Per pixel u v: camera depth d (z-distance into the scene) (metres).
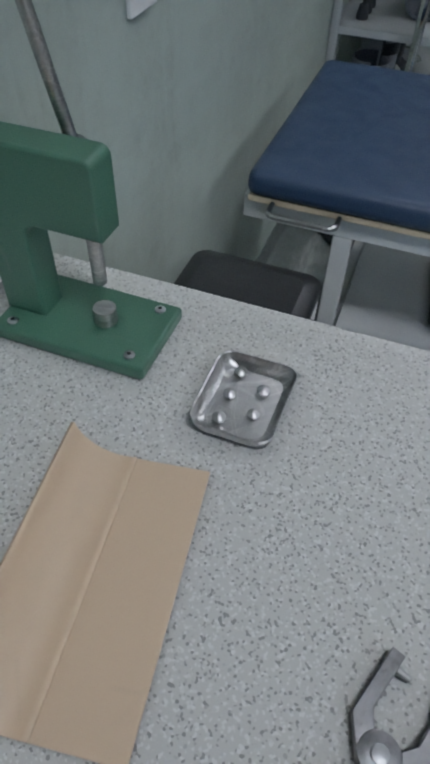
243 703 0.389
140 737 0.376
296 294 1.087
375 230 1.204
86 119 0.775
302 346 0.612
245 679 0.399
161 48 0.915
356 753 0.362
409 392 0.572
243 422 0.540
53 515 0.460
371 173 1.184
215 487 0.498
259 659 0.408
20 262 0.568
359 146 1.259
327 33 2.001
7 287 0.602
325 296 1.366
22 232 0.538
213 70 1.139
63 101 0.483
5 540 0.464
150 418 0.546
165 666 0.404
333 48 2.044
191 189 1.208
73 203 0.492
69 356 0.591
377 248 1.754
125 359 0.574
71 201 0.491
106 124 0.825
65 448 0.482
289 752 0.371
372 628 0.423
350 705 0.390
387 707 0.389
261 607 0.432
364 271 1.679
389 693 0.395
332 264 1.298
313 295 1.095
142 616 0.421
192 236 1.295
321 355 0.604
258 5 1.275
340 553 0.461
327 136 1.287
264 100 1.521
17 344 0.608
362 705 0.380
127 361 0.572
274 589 0.441
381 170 1.193
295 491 0.497
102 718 0.378
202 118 1.156
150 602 0.428
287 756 0.370
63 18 0.673
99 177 0.477
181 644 0.414
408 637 0.419
